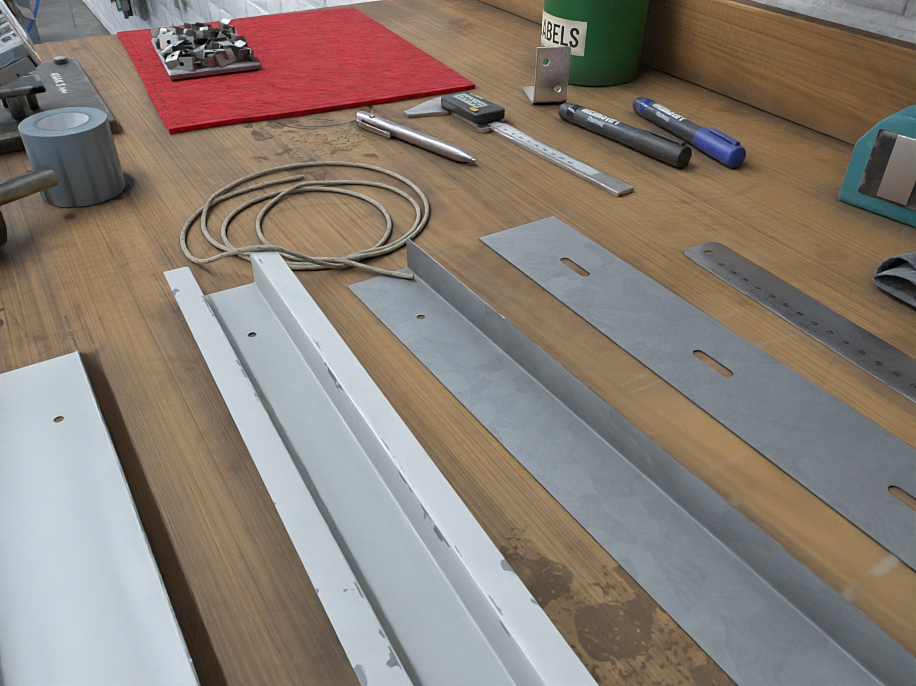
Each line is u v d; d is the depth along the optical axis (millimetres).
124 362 385
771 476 324
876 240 490
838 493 315
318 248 478
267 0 1806
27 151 506
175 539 296
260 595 276
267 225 502
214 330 370
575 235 491
